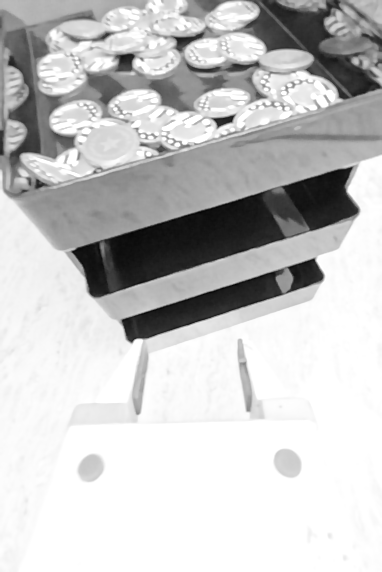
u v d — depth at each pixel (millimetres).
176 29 308
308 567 56
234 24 316
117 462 73
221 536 61
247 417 371
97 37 331
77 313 457
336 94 241
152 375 404
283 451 72
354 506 322
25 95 263
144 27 331
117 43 308
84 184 171
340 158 214
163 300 306
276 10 315
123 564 58
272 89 258
